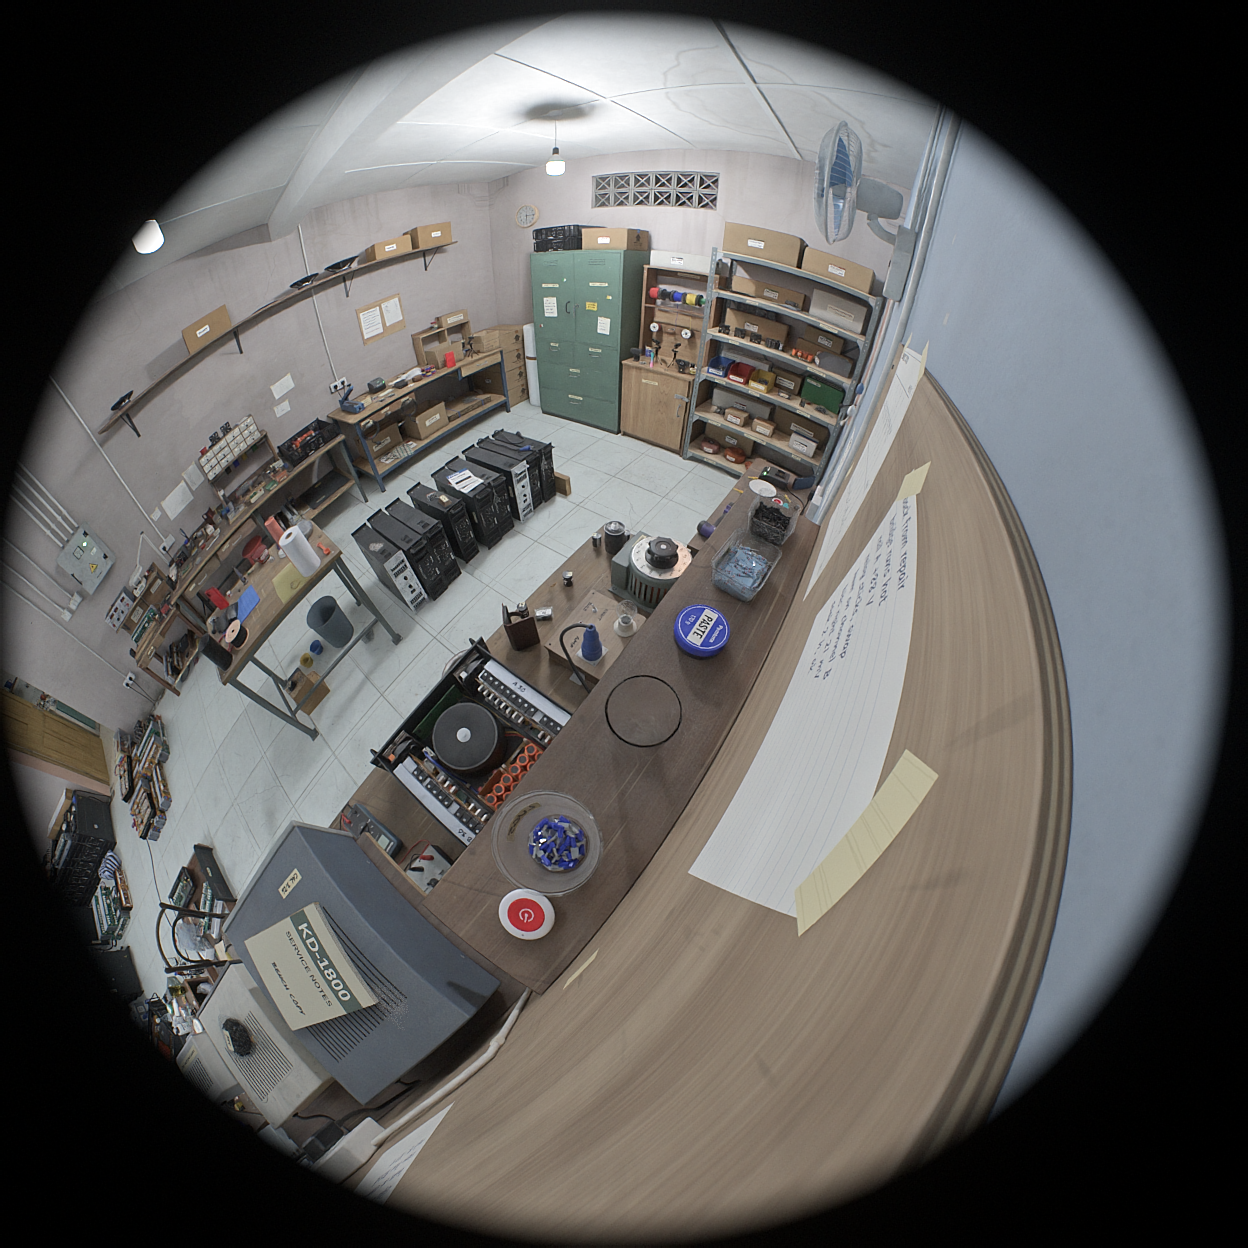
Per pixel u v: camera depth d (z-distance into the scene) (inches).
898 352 12.33
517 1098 2.60
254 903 9.89
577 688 45.63
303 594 55.44
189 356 30.57
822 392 89.55
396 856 32.95
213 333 33.40
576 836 13.44
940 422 4.65
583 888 13.12
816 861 3.02
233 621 48.87
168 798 46.88
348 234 50.04
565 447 133.13
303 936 9.57
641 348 112.40
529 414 150.41
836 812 3.33
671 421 120.51
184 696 68.92
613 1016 3.94
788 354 81.53
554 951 11.45
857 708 4.42
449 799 33.22
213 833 48.75
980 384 3.79
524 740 39.48
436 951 13.61
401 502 87.04
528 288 115.95
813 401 93.94
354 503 117.86
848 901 2.09
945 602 3.12
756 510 24.44
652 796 15.41
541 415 149.52
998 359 2.86
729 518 25.18
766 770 7.19
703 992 2.78
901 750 2.79
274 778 62.64
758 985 2.15
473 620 89.84
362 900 12.98
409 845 33.92
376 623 88.61
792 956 2.14
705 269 75.96
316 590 94.62
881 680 4.07
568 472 123.58
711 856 6.74
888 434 10.11
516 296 121.78
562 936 11.87
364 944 10.67
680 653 19.29
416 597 87.99
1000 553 2.14
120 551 37.98
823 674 7.05
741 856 5.20
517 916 11.95
